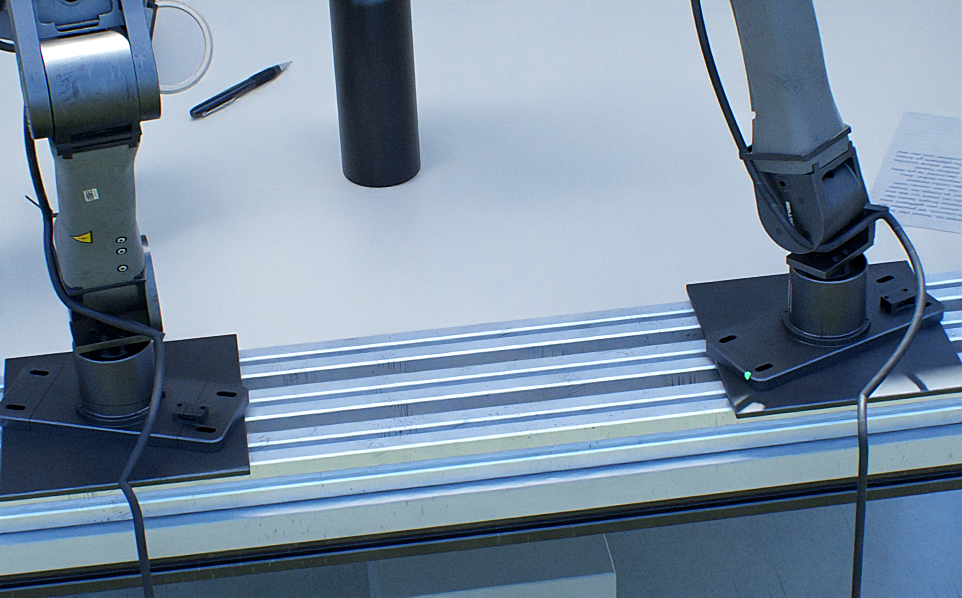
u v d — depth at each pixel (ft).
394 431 6.162
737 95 7.858
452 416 6.193
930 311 6.405
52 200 7.480
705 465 6.200
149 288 6.048
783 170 6.121
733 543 8.774
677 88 7.916
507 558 7.331
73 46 5.263
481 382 6.315
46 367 6.365
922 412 6.256
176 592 8.675
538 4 8.484
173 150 7.714
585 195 7.362
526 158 7.569
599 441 6.192
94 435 6.139
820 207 6.105
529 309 6.844
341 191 7.447
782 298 6.552
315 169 7.569
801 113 6.053
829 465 6.251
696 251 7.064
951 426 6.284
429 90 7.978
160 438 6.090
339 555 6.232
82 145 5.353
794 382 6.217
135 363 6.072
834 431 6.247
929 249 7.018
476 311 6.847
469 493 6.146
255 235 7.249
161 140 7.773
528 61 8.122
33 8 5.333
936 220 7.148
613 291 6.903
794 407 6.130
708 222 7.198
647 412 6.170
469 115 7.821
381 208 7.350
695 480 6.218
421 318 6.829
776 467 6.231
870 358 6.293
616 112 7.796
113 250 5.831
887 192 7.296
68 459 6.072
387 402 6.258
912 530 8.786
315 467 6.090
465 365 6.459
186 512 6.109
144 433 5.923
